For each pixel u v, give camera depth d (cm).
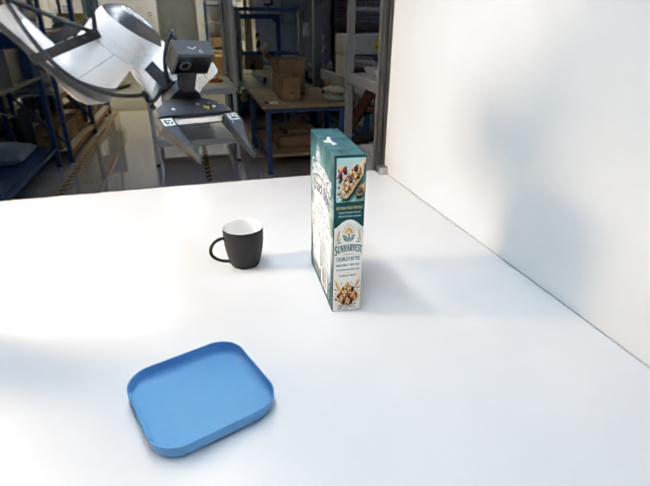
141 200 139.5
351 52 253.8
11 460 57.2
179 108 78.4
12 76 363.2
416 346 78.2
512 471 56.5
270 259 106.0
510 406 66.1
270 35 723.0
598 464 57.4
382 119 159.3
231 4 415.3
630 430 62.2
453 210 125.1
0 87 341.8
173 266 102.7
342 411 65.1
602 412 65.1
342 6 681.9
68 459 57.5
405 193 146.7
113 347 77.3
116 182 404.1
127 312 86.5
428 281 97.6
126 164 453.7
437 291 94.1
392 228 122.2
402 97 146.3
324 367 73.3
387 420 63.7
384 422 63.4
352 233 80.7
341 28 697.4
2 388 68.4
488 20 101.7
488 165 108.0
